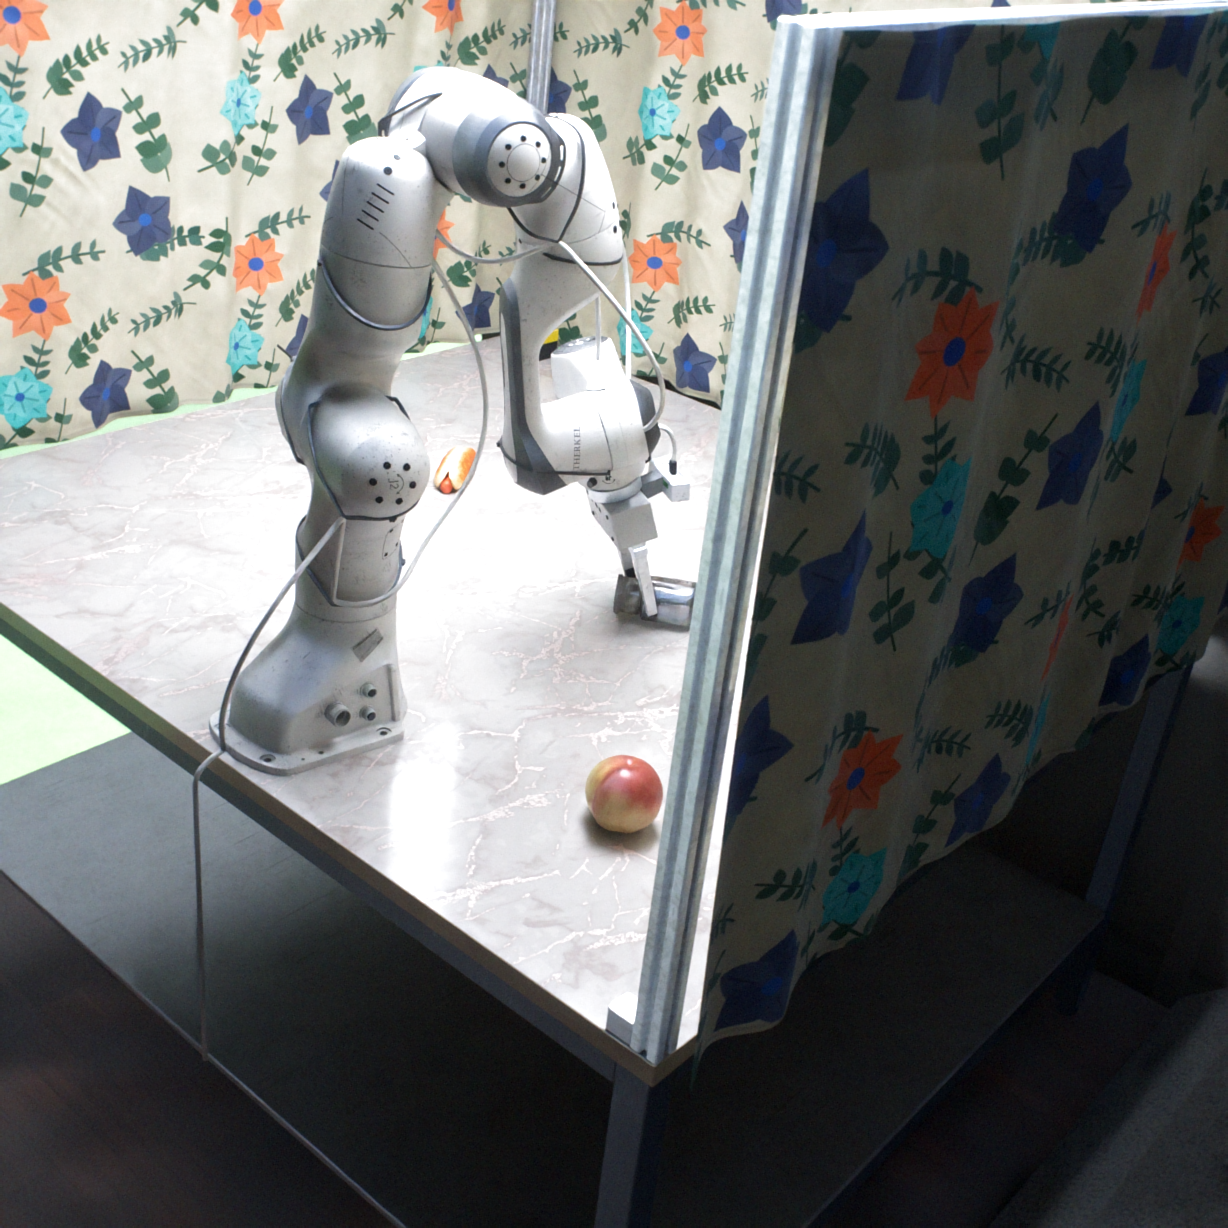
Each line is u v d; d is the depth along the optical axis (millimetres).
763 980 1307
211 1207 2027
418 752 1662
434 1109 1923
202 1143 2119
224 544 2044
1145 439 1595
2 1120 2115
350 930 2201
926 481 1192
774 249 963
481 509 2230
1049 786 2615
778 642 1119
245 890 2252
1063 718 1775
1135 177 1275
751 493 1045
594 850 1543
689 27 2534
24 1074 2192
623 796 1530
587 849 1543
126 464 2233
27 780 2427
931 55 951
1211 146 1420
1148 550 1781
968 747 1527
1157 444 1611
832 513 1082
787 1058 2070
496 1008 2093
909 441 1153
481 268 2856
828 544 1095
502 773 1645
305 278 2555
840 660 1178
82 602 1867
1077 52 1132
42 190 2106
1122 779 2517
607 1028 1319
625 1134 1363
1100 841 2580
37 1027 2274
